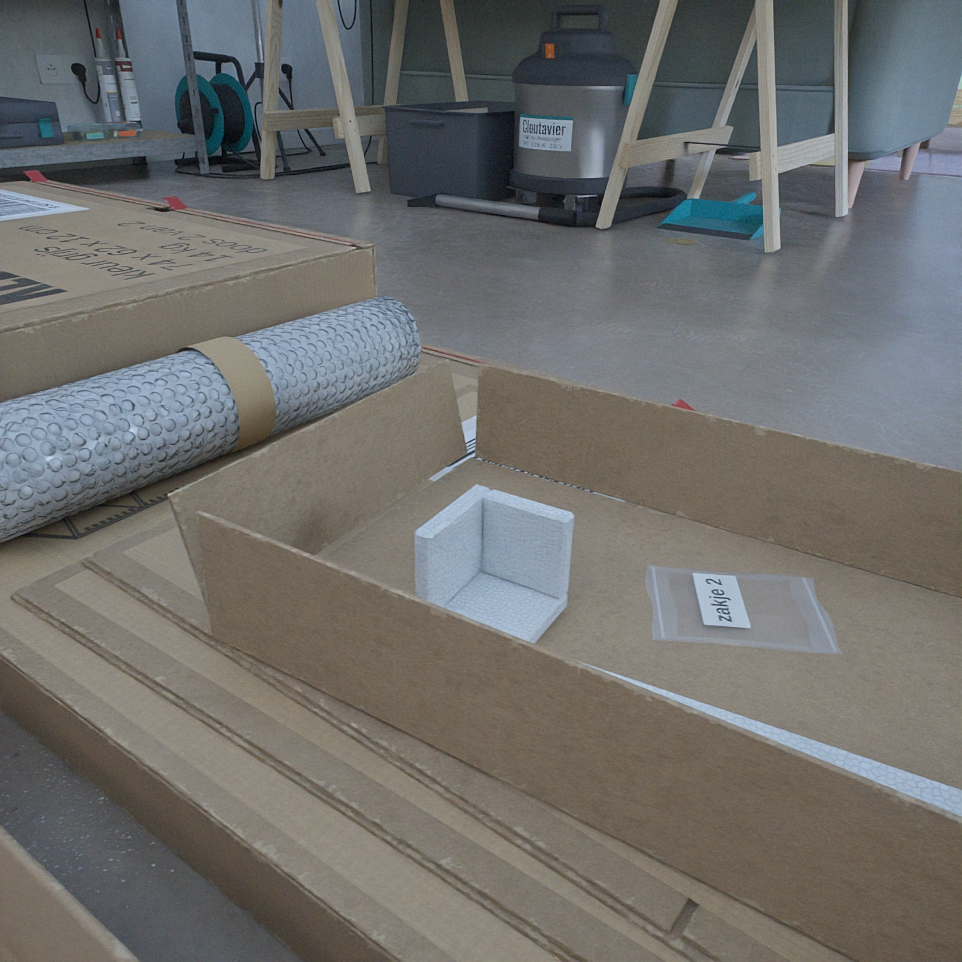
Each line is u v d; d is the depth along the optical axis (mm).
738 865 337
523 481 673
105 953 298
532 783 386
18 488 575
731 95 2278
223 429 699
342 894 366
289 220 2095
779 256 1818
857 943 320
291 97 3409
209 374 691
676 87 2495
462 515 490
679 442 604
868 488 544
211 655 493
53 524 639
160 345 788
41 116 2331
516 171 2249
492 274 1636
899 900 303
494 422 687
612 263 1737
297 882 373
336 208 2262
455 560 498
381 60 3064
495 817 384
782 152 1863
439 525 473
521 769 386
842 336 1310
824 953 330
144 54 2906
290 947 406
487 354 1208
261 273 861
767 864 329
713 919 341
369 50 3072
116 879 442
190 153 3140
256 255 912
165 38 2951
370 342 817
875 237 2016
